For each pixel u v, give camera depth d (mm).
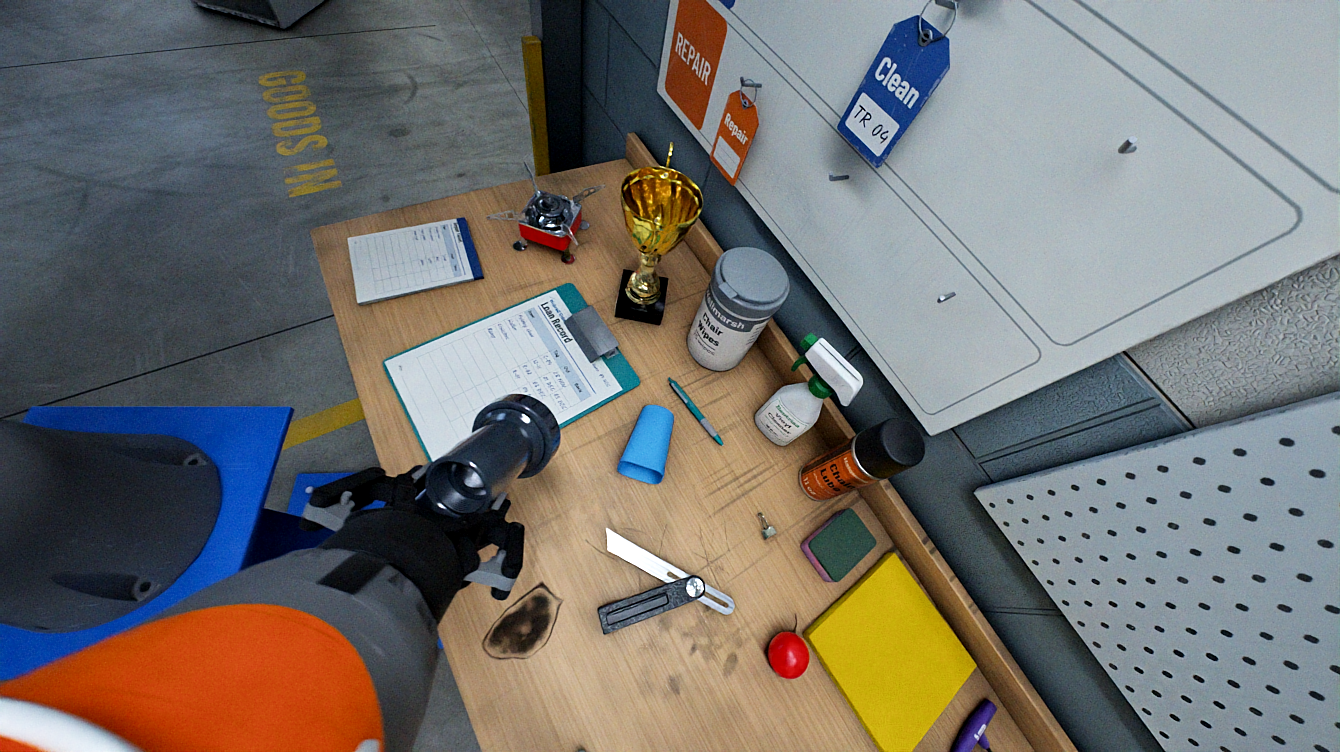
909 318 492
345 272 659
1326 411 249
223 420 576
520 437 387
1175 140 262
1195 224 269
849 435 647
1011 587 524
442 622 487
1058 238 339
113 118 1601
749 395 712
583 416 637
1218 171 252
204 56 1848
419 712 152
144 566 454
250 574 145
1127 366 342
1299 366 261
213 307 1358
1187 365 309
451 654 476
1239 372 286
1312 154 220
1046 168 327
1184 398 317
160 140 1600
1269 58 220
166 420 560
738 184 657
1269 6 213
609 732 474
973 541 550
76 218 1390
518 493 570
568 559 547
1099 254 320
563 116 1058
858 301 547
